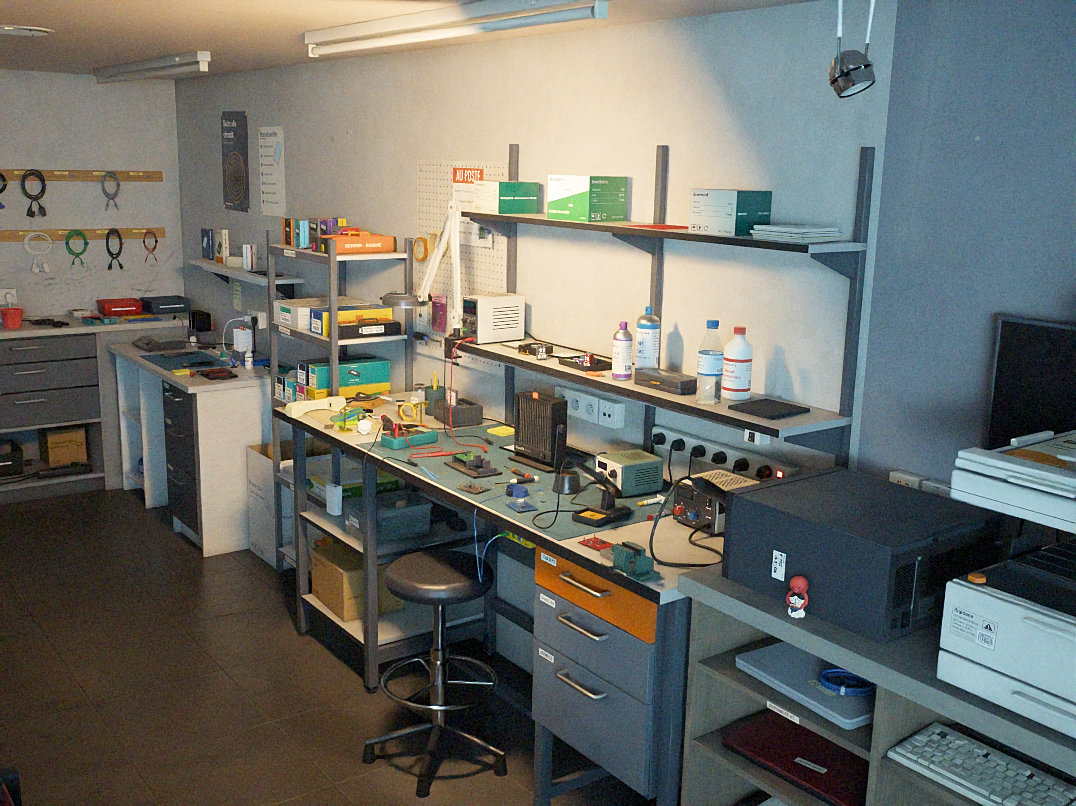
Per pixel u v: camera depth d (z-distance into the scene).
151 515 5.606
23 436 6.153
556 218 3.247
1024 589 1.834
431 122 4.123
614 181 3.202
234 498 5.083
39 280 6.067
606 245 3.386
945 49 2.398
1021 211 2.299
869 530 2.104
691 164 3.056
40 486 5.823
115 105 6.131
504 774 3.326
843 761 2.354
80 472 5.943
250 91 5.444
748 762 2.386
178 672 3.935
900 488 2.382
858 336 2.653
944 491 2.474
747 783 2.630
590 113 3.380
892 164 2.537
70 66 5.441
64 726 3.551
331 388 4.229
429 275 3.761
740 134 2.899
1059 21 2.192
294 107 5.060
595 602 2.643
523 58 3.622
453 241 3.625
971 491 1.821
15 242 5.960
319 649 4.142
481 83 3.832
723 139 2.950
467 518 4.116
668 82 3.094
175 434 5.027
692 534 2.738
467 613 4.079
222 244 5.698
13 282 5.991
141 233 6.322
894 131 2.523
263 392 5.071
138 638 4.199
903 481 2.559
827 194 2.694
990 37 2.312
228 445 5.018
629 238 3.105
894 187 2.540
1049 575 1.864
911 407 2.567
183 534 5.341
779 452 2.910
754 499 2.281
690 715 2.464
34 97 5.884
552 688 2.829
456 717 3.449
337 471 4.296
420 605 4.141
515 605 4.018
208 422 4.942
